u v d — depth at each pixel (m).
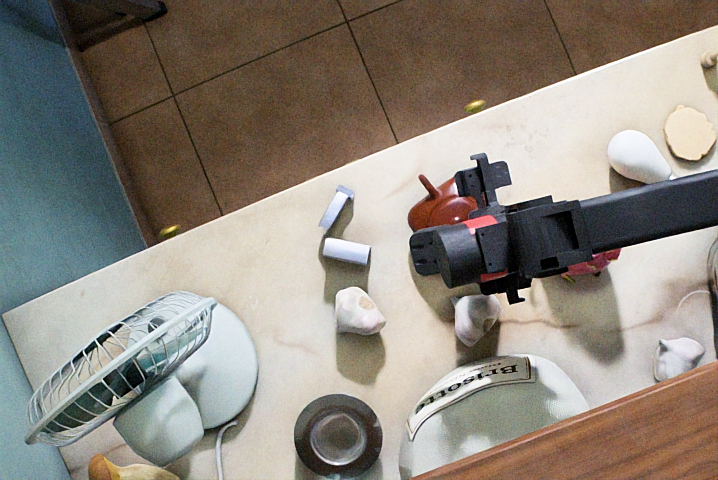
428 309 1.349
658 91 1.290
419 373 1.362
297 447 1.350
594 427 0.958
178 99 2.204
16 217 1.554
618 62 1.287
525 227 0.961
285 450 1.387
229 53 2.184
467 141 1.313
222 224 1.344
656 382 1.349
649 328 1.339
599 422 0.957
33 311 1.374
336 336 1.360
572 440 0.961
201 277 1.356
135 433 1.089
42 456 1.349
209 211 2.239
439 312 1.349
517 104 1.302
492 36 2.152
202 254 1.352
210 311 1.123
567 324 1.343
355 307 1.306
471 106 1.405
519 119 1.305
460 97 2.176
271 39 2.175
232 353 1.340
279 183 2.223
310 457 1.349
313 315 1.357
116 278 1.362
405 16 2.154
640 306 1.335
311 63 2.179
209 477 1.398
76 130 2.001
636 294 1.333
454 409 1.167
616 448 0.960
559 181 1.315
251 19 2.170
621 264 1.328
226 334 1.338
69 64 2.107
